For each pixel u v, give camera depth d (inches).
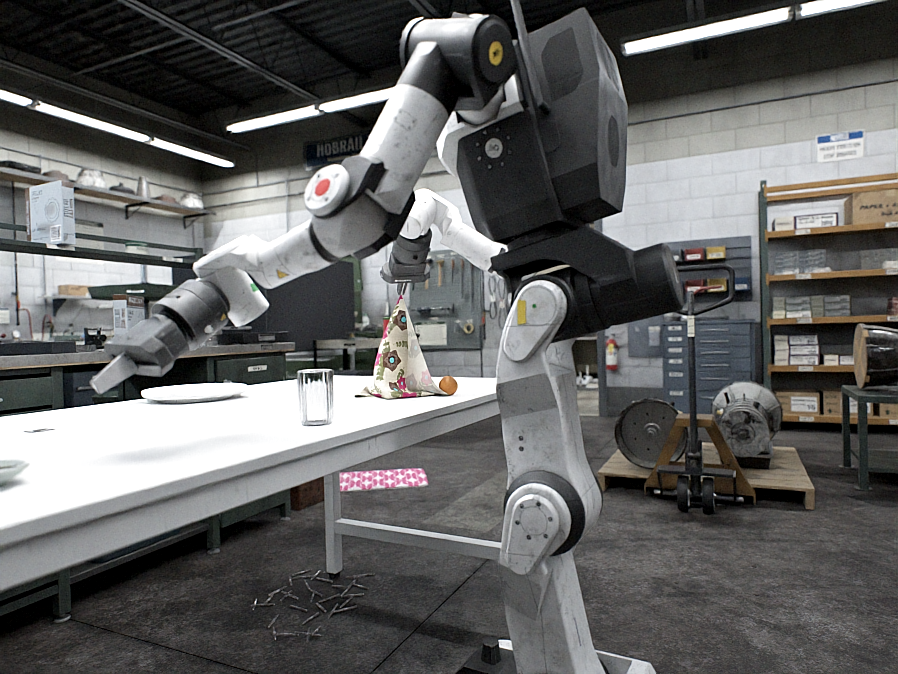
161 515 27.75
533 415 40.15
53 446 37.38
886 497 122.95
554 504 37.90
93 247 276.62
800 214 210.71
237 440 37.74
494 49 32.78
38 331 254.19
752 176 216.86
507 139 37.62
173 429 42.90
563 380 41.02
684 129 226.28
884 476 139.18
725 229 221.06
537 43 37.47
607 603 79.58
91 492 25.96
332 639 72.20
